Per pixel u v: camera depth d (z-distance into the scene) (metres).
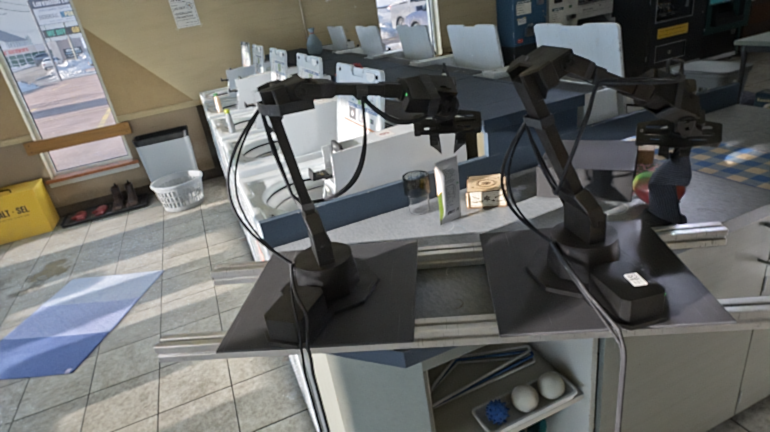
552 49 0.788
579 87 1.773
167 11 4.488
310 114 2.111
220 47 4.759
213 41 4.718
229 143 2.560
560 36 1.986
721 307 0.821
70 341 2.726
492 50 2.441
